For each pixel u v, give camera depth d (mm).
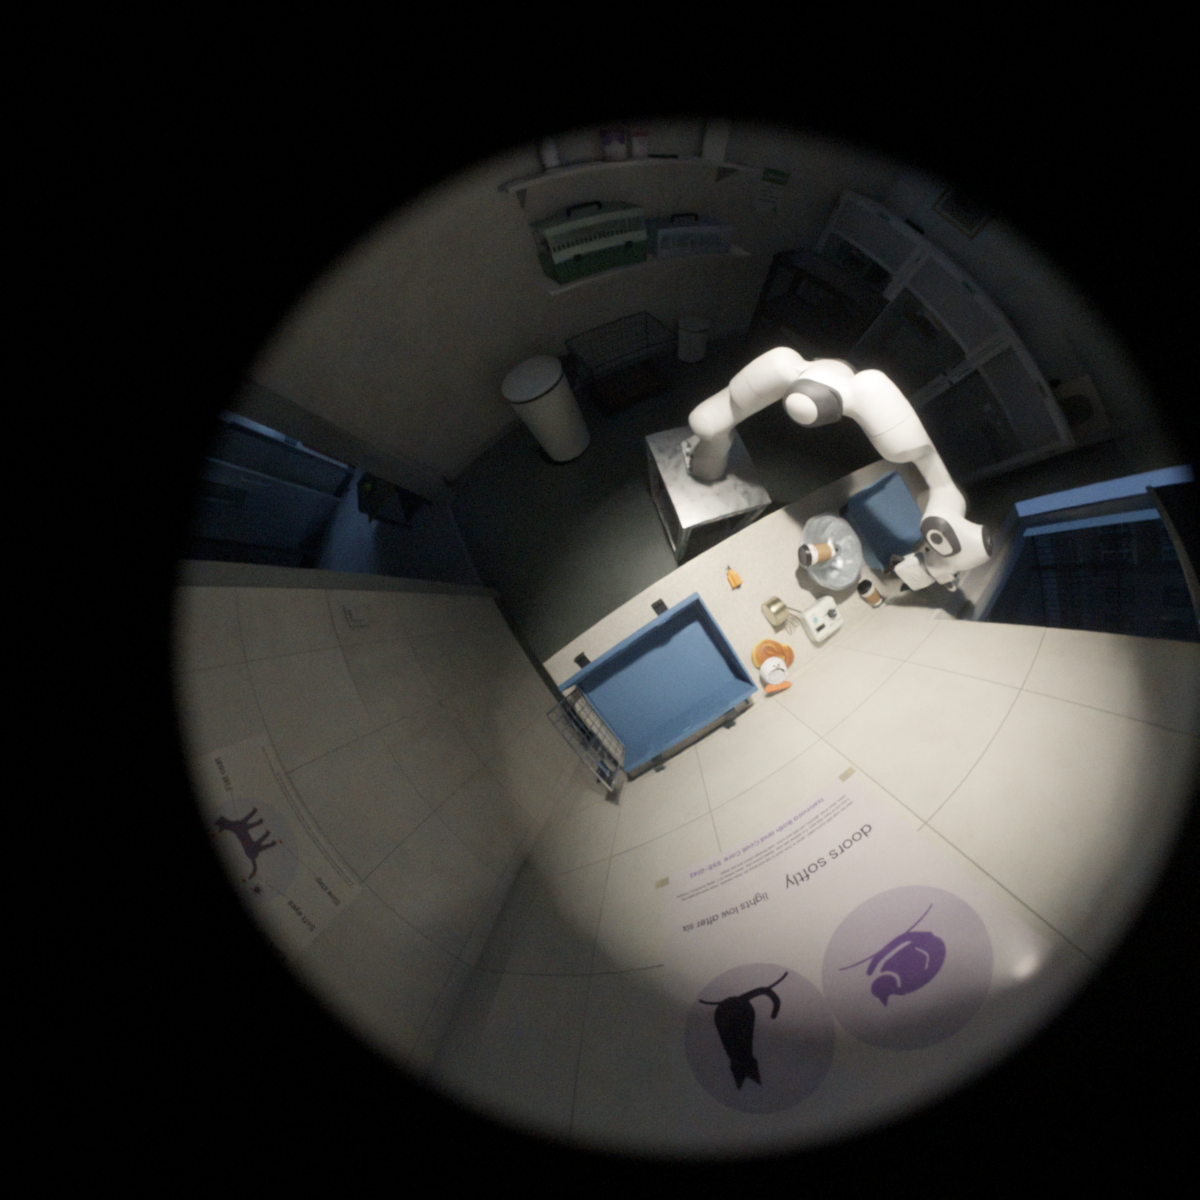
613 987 165
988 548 305
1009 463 689
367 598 480
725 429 567
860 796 321
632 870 421
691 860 390
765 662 766
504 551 1457
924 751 303
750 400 436
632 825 577
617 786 823
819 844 291
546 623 1549
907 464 822
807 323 850
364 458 499
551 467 1428
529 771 923
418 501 1275
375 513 864
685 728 705
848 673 646
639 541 1564
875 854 222
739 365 1393
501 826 610
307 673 209
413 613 700
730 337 1408
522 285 388
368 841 196
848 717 506
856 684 583
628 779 832
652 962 203
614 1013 121
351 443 375
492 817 603
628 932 269
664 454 870
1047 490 418
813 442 1606
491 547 1439
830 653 808
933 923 100
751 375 370
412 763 445
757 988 129
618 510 1525
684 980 164
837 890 209
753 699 840
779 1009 95
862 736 432
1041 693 182
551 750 1159
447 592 960
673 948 220
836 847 270
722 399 509
